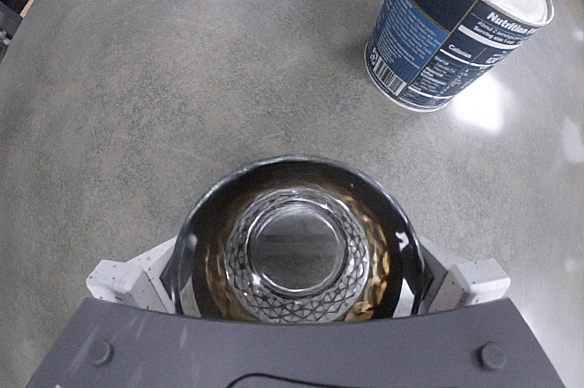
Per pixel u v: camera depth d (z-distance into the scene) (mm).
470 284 52
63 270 172
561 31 178
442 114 172
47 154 186
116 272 61
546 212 158
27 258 175
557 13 182
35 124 192
